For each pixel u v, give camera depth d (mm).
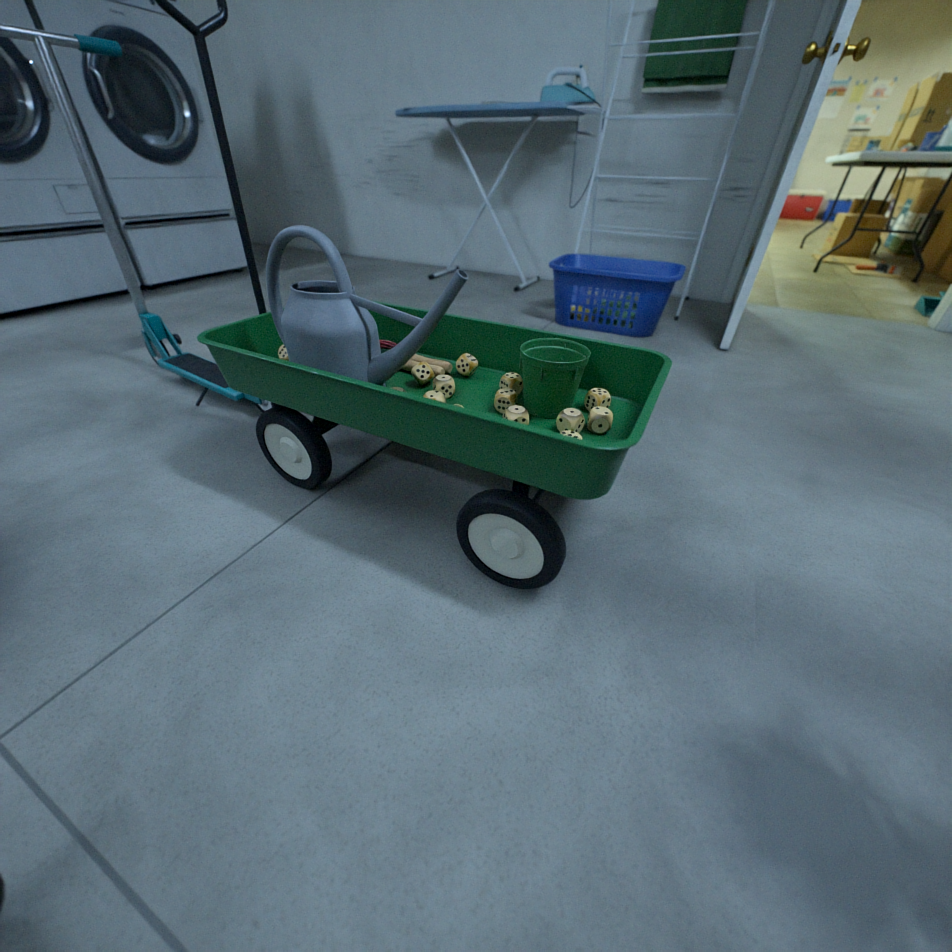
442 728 590
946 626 737
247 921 437
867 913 448
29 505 948
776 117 2022
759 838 497
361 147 3036
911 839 499
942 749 579
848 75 6113
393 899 452
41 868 466
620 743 578
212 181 2584
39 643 681
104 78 2013
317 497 990
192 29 711
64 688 626
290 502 972
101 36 1959
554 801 524
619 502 994
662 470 1102
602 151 2401
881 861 483
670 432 1261
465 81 2536
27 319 2012
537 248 2830
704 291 2516
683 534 911
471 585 791
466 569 821
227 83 3268
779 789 537
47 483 1012
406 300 2407
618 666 668
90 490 994
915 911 450
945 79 2999
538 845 490
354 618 729
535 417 827
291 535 887
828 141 6529
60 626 706
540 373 764
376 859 478
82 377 1498
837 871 475
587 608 754
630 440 559
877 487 1059
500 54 2391
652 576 816
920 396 1497
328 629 711
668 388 1512
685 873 473
